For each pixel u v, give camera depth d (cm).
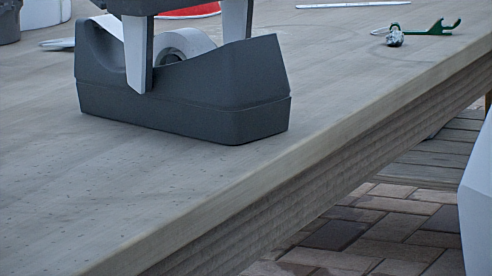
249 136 86.0
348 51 115.9
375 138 110.3
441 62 111.8
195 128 87.0
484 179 60.3
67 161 82.7
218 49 84.9
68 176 79.4
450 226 324.2
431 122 123.6
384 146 112.4
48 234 68.8
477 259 64.6
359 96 98.7
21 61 114.7
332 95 99.2
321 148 89.4
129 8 83.9
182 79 87.1
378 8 138.6
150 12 84.1
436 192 352.3
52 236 68.5
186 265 81.9
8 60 115.2
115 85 91.6
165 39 90.1
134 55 87.8
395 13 135.3
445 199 345.9
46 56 116.6
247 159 82.4
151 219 71.1
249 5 89.1
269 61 86.9
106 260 65.6
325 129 89.9
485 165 60.1
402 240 315.8
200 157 83.0
